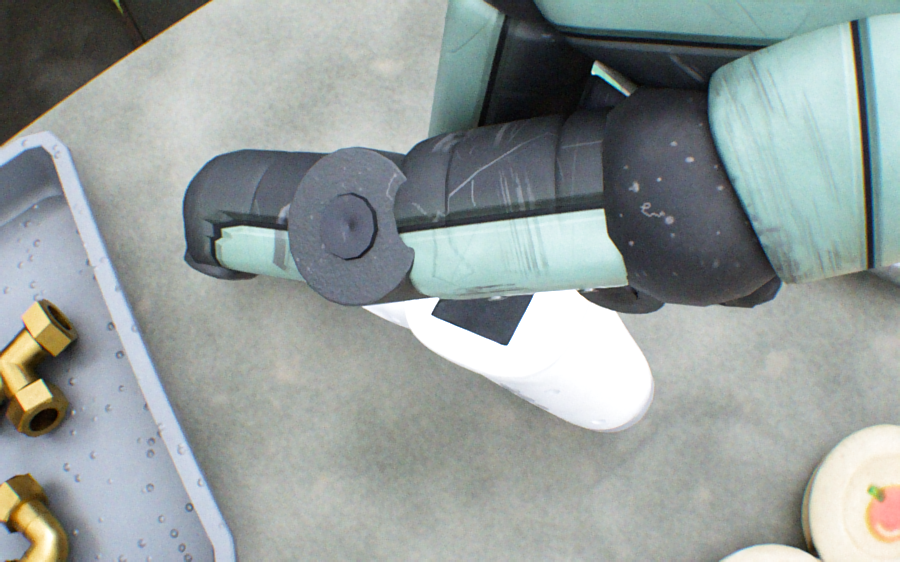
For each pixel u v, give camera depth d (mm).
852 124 61
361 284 91
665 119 73
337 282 92
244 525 337
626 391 292
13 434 356
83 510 342
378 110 385
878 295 336
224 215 100
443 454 338
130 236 380
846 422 323
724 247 73
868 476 299
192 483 312
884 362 328
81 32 1408
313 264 93
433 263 87
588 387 275
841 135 62
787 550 297
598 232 78
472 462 335
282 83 395
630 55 74
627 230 76
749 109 67
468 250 85
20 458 352
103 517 341
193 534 335
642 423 333
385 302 93
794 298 340
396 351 352
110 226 383
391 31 397
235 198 99
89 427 353
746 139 67
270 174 98
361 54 395
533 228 81
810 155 64
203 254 104
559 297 261
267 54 401
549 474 331
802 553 296
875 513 293
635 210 75
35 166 377
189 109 396
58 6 1435
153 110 399
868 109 60
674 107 74
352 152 90
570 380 268
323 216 92
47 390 336
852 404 325
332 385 350
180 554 333
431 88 385
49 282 376
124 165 392
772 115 65
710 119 70
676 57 72
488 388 343
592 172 78
